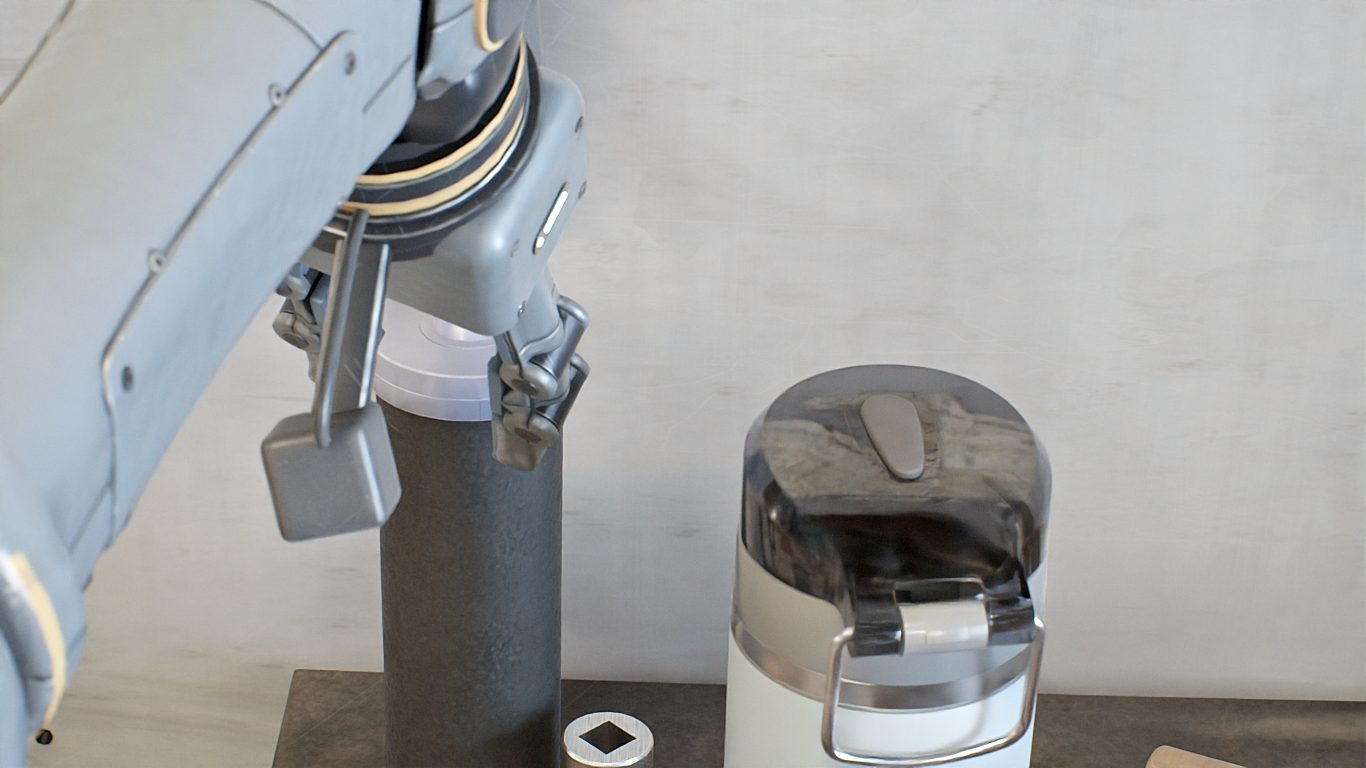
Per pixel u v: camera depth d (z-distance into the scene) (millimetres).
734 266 1015
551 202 668
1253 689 1098
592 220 1007
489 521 888
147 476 476
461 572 895
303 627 1090
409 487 887
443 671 914
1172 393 1037
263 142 491
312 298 750
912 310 1022
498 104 632
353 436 617
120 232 460
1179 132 988
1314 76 977
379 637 1091
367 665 1098
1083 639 1088
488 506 885
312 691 1061
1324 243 1007
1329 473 1052
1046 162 994
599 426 1046
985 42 973
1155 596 1078
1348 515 1060
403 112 554
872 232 1008
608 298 1022
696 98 985
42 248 450
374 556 1074
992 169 996
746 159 995
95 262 453
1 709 411
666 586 1079
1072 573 1074
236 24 497
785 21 971
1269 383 1034
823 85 982
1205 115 985
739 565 731
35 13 972
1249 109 983
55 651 425
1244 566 1072
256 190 489
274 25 501
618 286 1019
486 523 888
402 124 559
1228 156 992
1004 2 966
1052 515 1062
